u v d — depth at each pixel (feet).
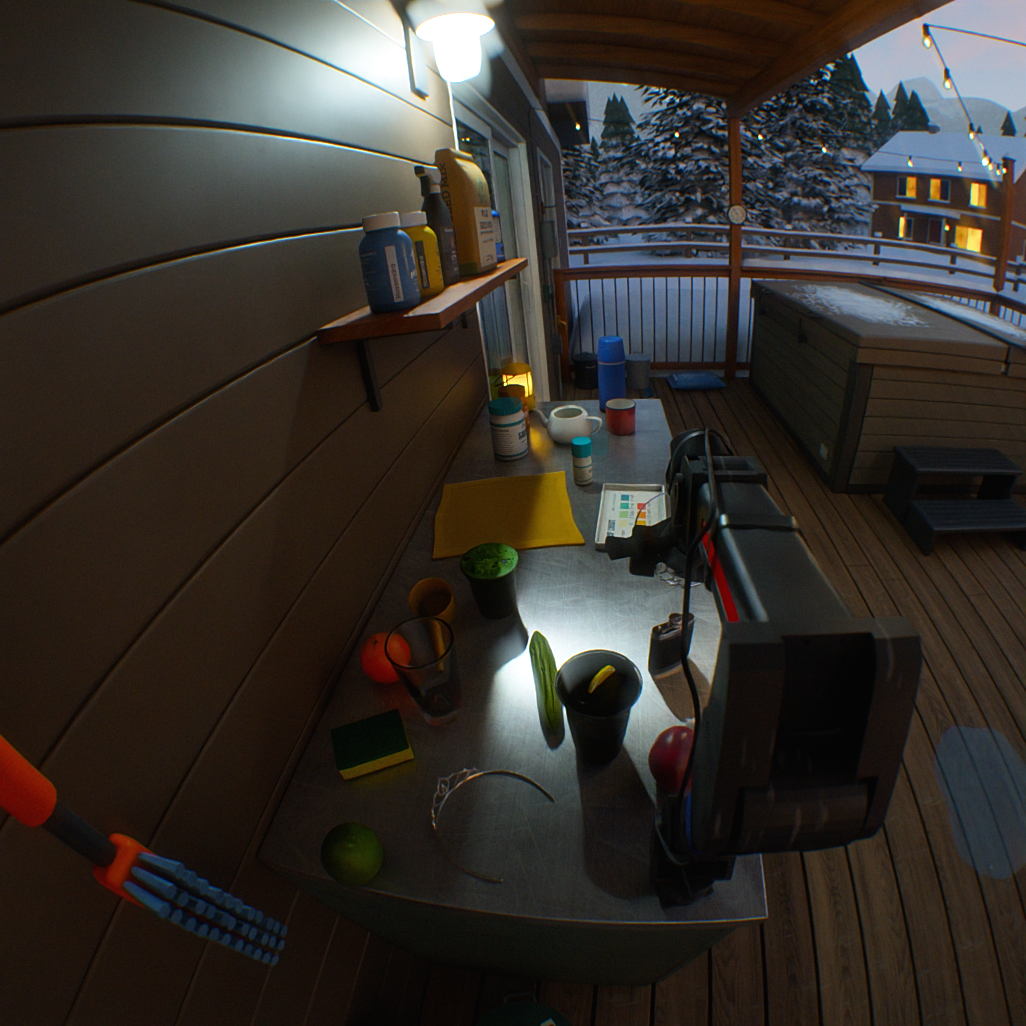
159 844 1.136
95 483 1.090
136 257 1.144
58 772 0.855
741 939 3.049
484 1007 2.820
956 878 2.849
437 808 1.776
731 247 12.156
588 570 2.962
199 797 1.364
